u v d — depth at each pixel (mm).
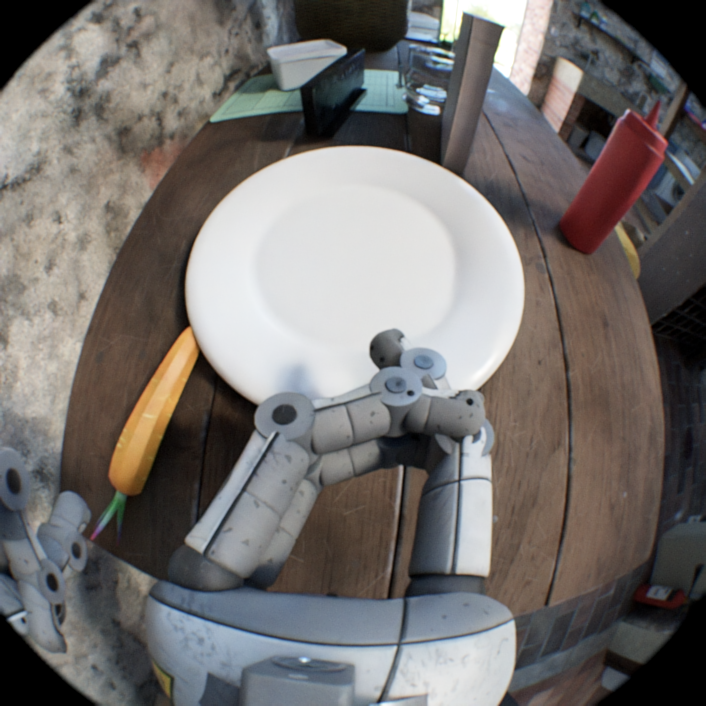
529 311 218
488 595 146
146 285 236
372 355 130
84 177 178
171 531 166
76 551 62
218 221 226
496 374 202
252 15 314
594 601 663
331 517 173
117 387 204
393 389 90
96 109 152
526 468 178
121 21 83
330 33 394
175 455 186
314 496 94
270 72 423
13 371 135
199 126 350
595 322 215
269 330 204
